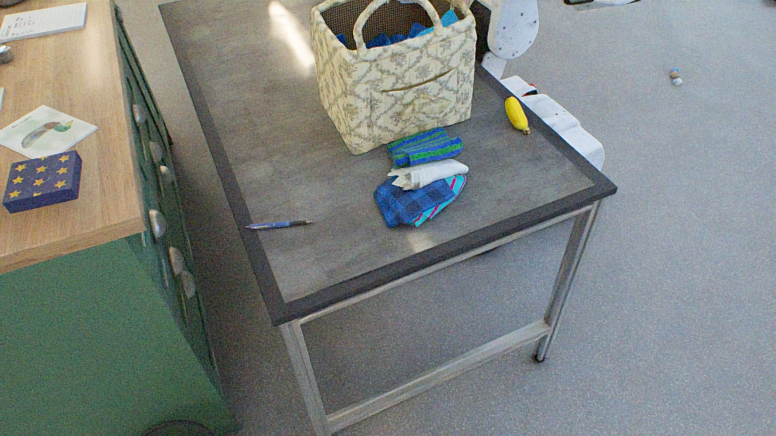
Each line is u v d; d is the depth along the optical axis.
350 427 1.574
